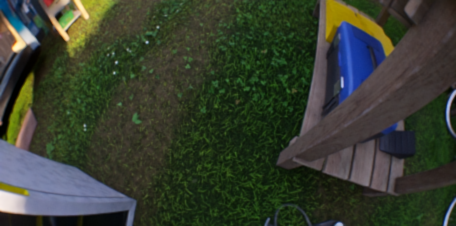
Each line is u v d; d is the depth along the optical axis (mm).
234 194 626
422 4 57
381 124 181
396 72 124
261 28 984
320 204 594
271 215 587
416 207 494
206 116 754
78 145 670
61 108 784
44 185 220
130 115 758
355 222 541
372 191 526
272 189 631
